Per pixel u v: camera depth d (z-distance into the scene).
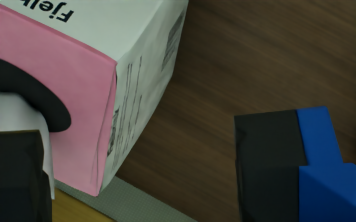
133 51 0.472
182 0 0.524
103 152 0.513
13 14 0.467
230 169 0.630
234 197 0.649
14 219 0.149
